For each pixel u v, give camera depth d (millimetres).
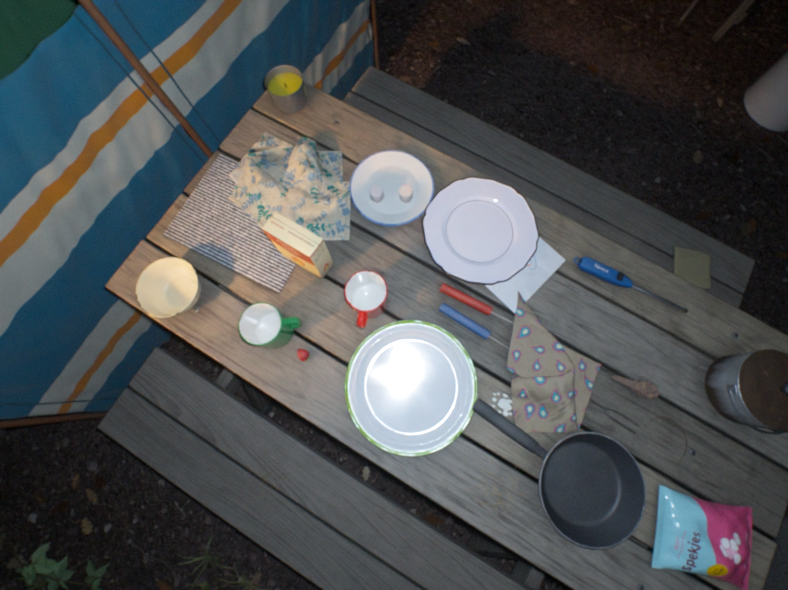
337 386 716
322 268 716
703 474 681
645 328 749
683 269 1081
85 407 1203
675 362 732
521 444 644
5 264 768
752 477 680
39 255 814
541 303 760
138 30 766
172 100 915
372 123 863
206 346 732
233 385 1075
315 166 791
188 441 959
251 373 720
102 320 1087
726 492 673
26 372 939
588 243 793
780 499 670
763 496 672
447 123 1205
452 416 691
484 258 773
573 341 741
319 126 860
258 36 1052
